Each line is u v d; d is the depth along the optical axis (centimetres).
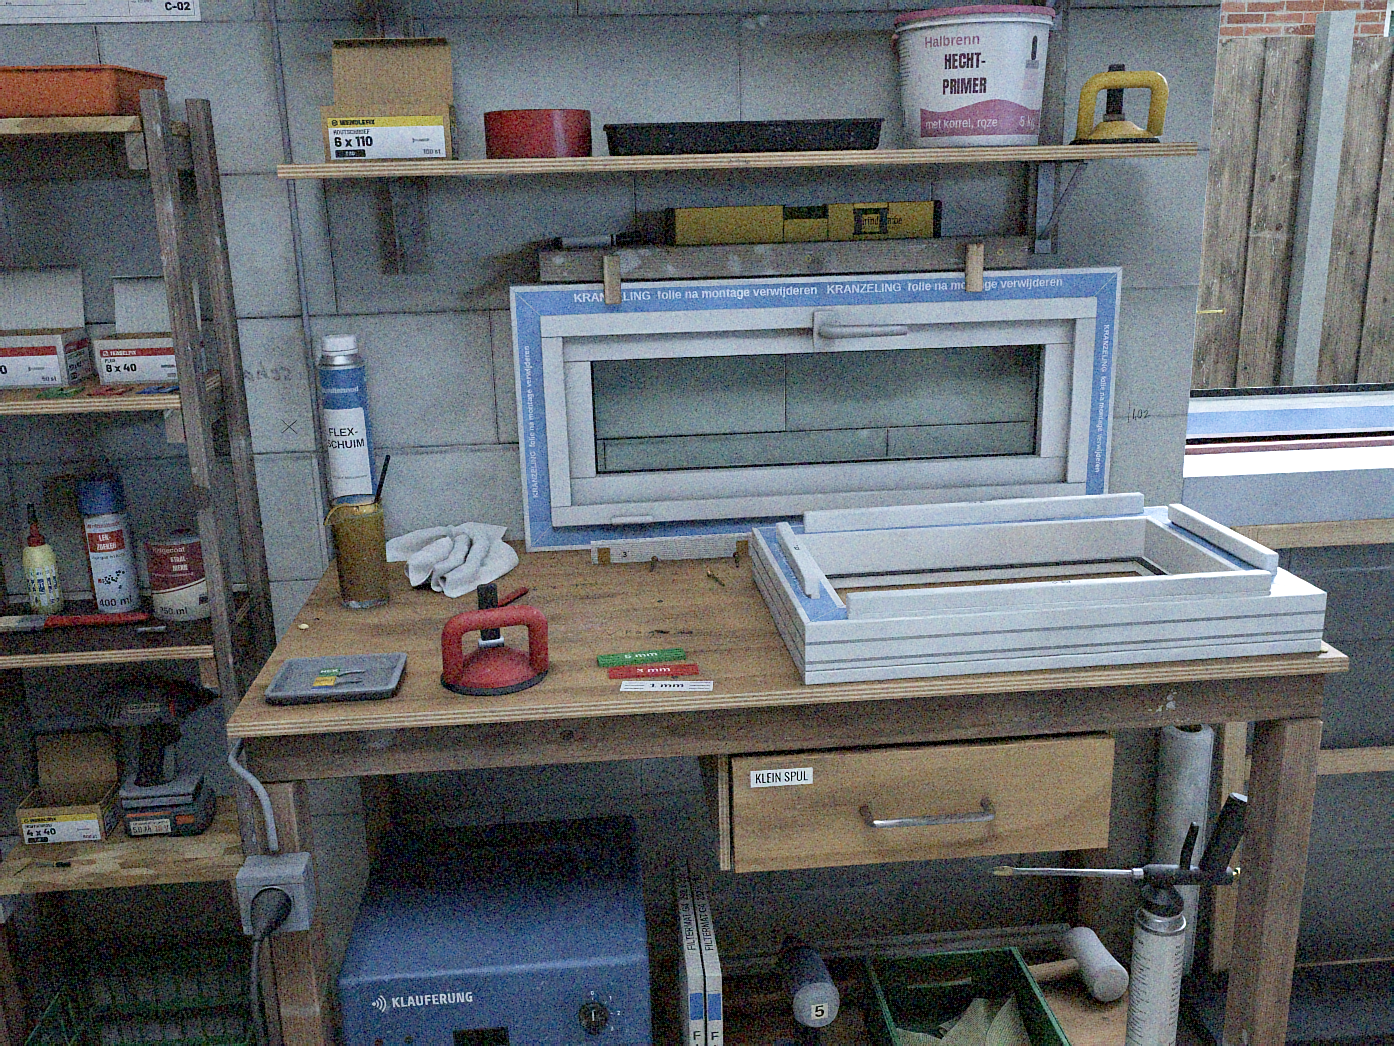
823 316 179.9
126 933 206.8
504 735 137.6
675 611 160.9
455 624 133.8
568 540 187.9
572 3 175.0
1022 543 170.9
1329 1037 201.6
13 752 191.9
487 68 176.3
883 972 189.3
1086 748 143.9
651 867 212.2
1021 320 185.3
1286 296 471.5
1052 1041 173.6
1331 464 207.6
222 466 187.9
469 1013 150.1
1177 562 163.4
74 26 170.3
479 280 183.9
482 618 134.3
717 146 163.7
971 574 169.4
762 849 143.7
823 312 179.8
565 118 161.1
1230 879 163.4
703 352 182.4
